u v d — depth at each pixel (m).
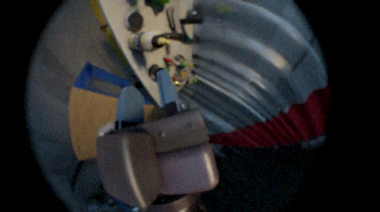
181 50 0.476
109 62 0.576
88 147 0.203
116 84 0.685
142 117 0.091
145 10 0.144
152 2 0.128
